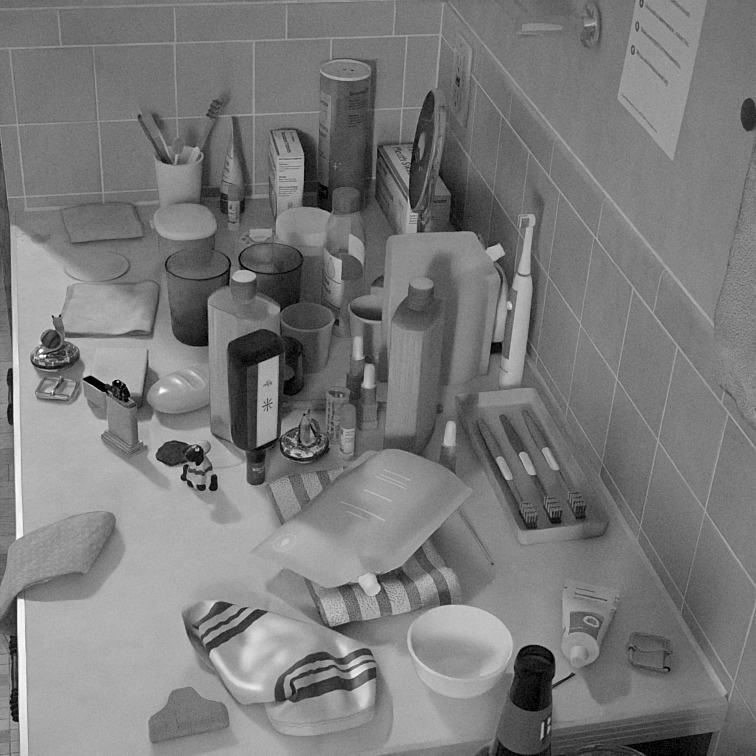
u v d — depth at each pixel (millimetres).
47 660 1222
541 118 1575
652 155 1294
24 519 1381
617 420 1421
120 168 1941
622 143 1361
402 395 1444
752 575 1159
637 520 1393
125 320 1692
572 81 1477
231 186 1891
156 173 1895
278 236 1725
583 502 1419
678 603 1311
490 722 1187
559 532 1382
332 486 1384
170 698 1160
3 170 1902
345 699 1171
